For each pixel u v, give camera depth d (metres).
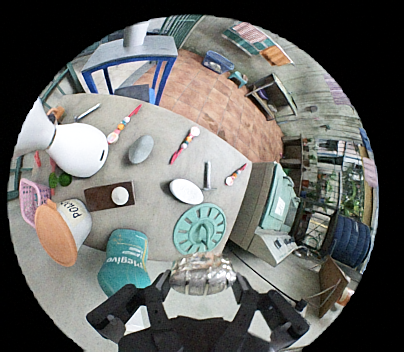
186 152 0.274
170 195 0.281
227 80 0.978
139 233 0.248
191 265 0.089
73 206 0.136
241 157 0.358
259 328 0.092
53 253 0.064
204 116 1.007
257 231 0.436
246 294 0.058
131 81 0.546
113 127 0.179
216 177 0.329
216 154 0.312
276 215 0.461
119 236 0.200
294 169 1.731
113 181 0.213
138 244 0.203
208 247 0.372
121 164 0.213
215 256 0.100
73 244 0.095
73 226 0.113
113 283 0.092
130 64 0.401
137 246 0.195
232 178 0.340
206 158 0.301
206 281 0.075
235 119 1.185
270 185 0.412
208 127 1.058
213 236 0.365
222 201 0.358
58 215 0.078
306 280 0.259
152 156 0.241
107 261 0.124
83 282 0.101
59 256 0.074
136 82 0.581
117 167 0.210
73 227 0.112
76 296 0.057
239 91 1.112
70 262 0.087
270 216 0.434
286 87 0.629
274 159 1.770
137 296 0.057
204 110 0.988
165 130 0.237
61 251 0.078
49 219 0.064
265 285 0.283
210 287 0.076
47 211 0.061
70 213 0.116
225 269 0.084
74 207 0.137
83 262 0.149
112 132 0.182
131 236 0.218
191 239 0.329
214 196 0.339
